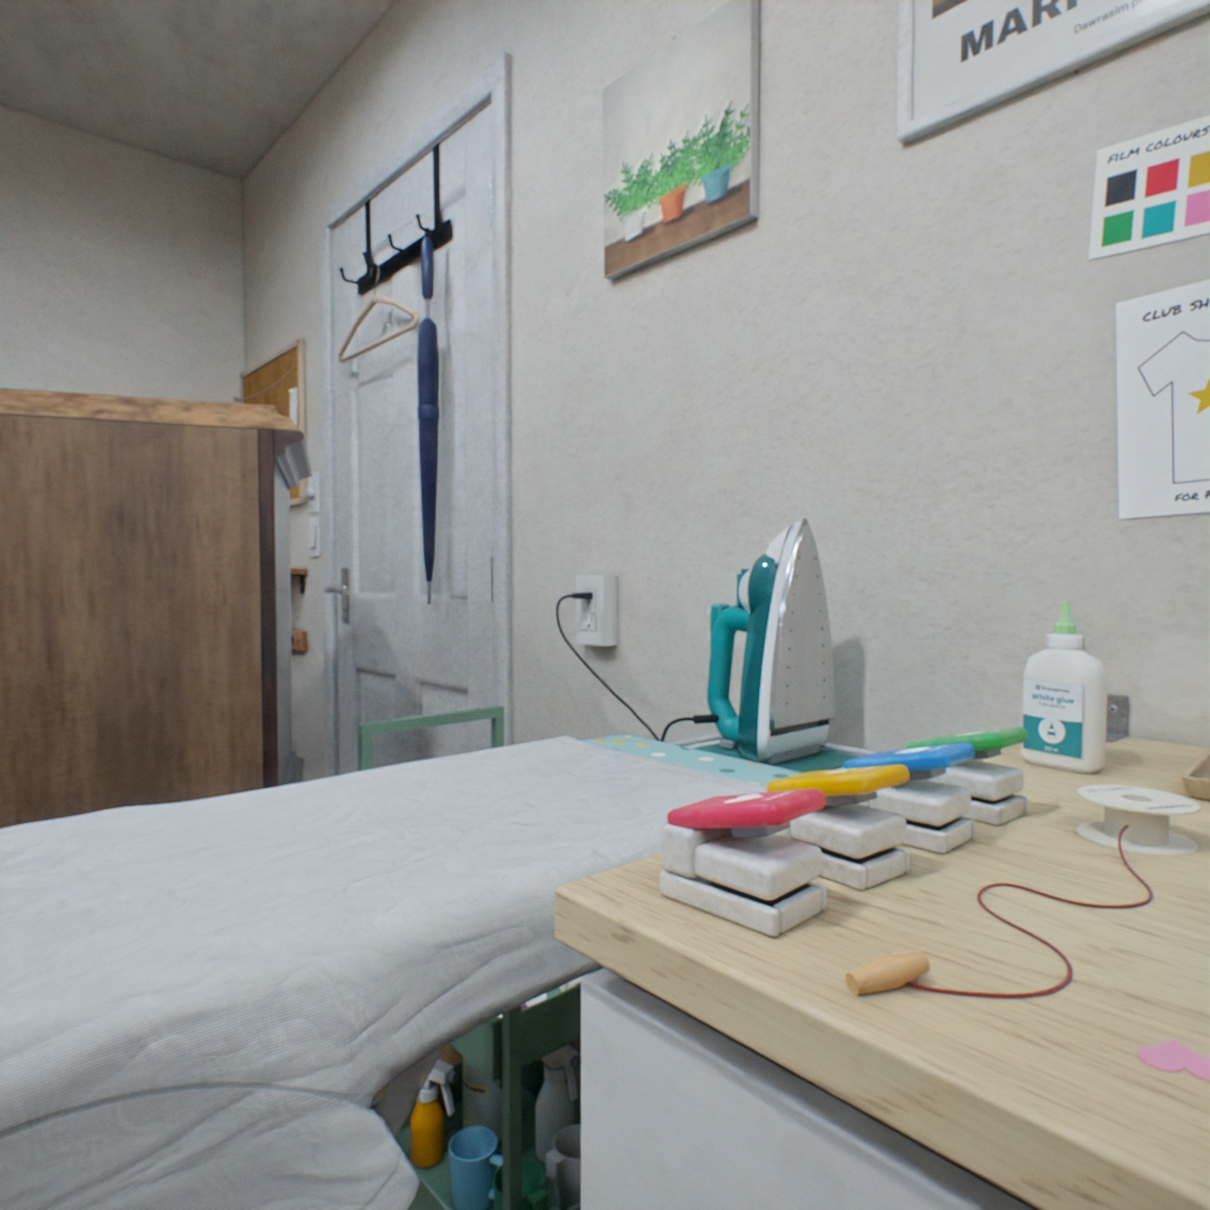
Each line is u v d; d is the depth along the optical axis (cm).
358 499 209.8
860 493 98.4
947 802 44.6
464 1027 43.7
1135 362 76.0
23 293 230.1
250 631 114.9
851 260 98.5
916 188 92.1
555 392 143.6
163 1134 34.4
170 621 111.5
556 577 144.6
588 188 135.4
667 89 118.0
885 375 95.5
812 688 90.0
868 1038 26.7
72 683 108.0
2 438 104.4
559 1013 104.7
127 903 46.1
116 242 245.0
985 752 50.7
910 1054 25.7
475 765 80.1
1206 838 47.0
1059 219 80.8
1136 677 76.7
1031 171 82.7
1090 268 78.8
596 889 39.1
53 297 234.8
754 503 110.6
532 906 47.5
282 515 133.0
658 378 124.0
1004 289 85.0
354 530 210.2
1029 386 83.4
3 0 184.9
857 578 98.9
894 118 93.9
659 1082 35.9
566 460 141.7
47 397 105.9
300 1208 37.2
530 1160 112.9
